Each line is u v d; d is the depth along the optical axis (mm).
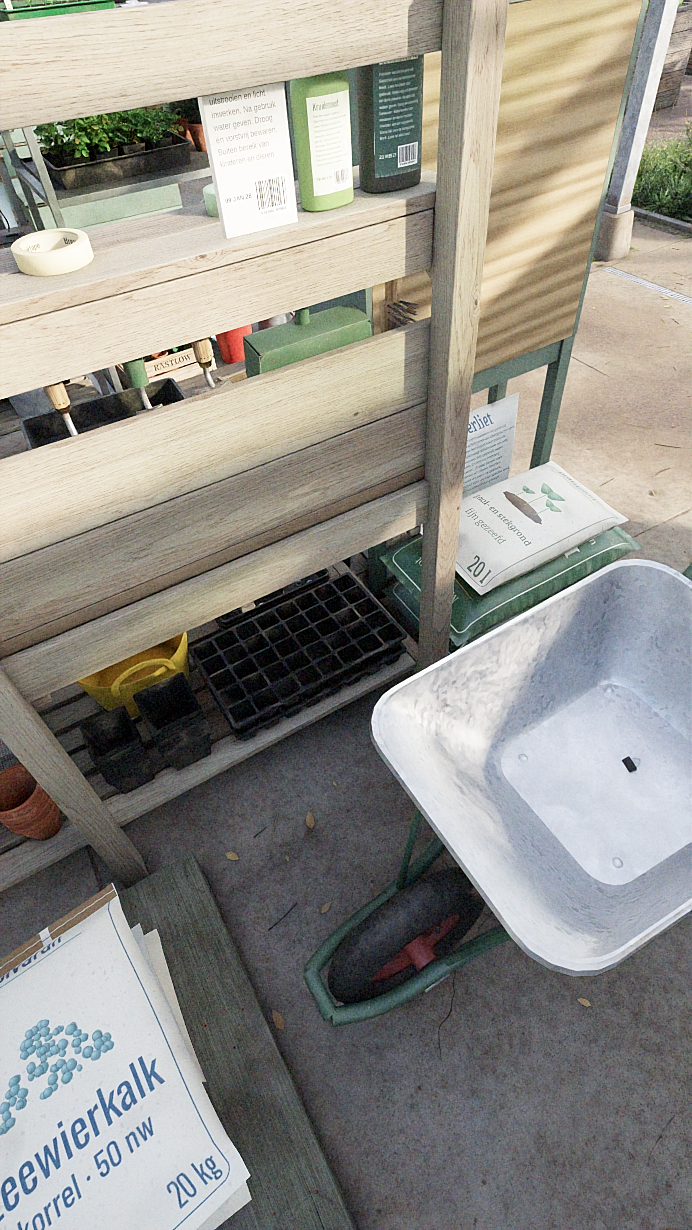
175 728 1542
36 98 711
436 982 1330
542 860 1246
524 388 3232
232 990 1391
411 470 1368
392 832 1749
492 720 1476
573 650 1542
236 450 1111
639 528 2500
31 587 1069
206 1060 1313
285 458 1175
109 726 1593
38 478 963
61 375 892
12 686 1125
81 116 739
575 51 1402
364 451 1265
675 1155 1293
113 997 1126
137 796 1643
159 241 929
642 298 3816
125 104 752
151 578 1185
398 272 1064
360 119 962
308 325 1106
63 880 1714
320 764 1897
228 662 1827
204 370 1066
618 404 3083
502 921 986
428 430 1307
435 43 885
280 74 813
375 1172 1298
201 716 1566
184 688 1654
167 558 1176
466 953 1272
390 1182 1287
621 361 3351
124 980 1149
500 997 1481
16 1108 1025
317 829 1766
